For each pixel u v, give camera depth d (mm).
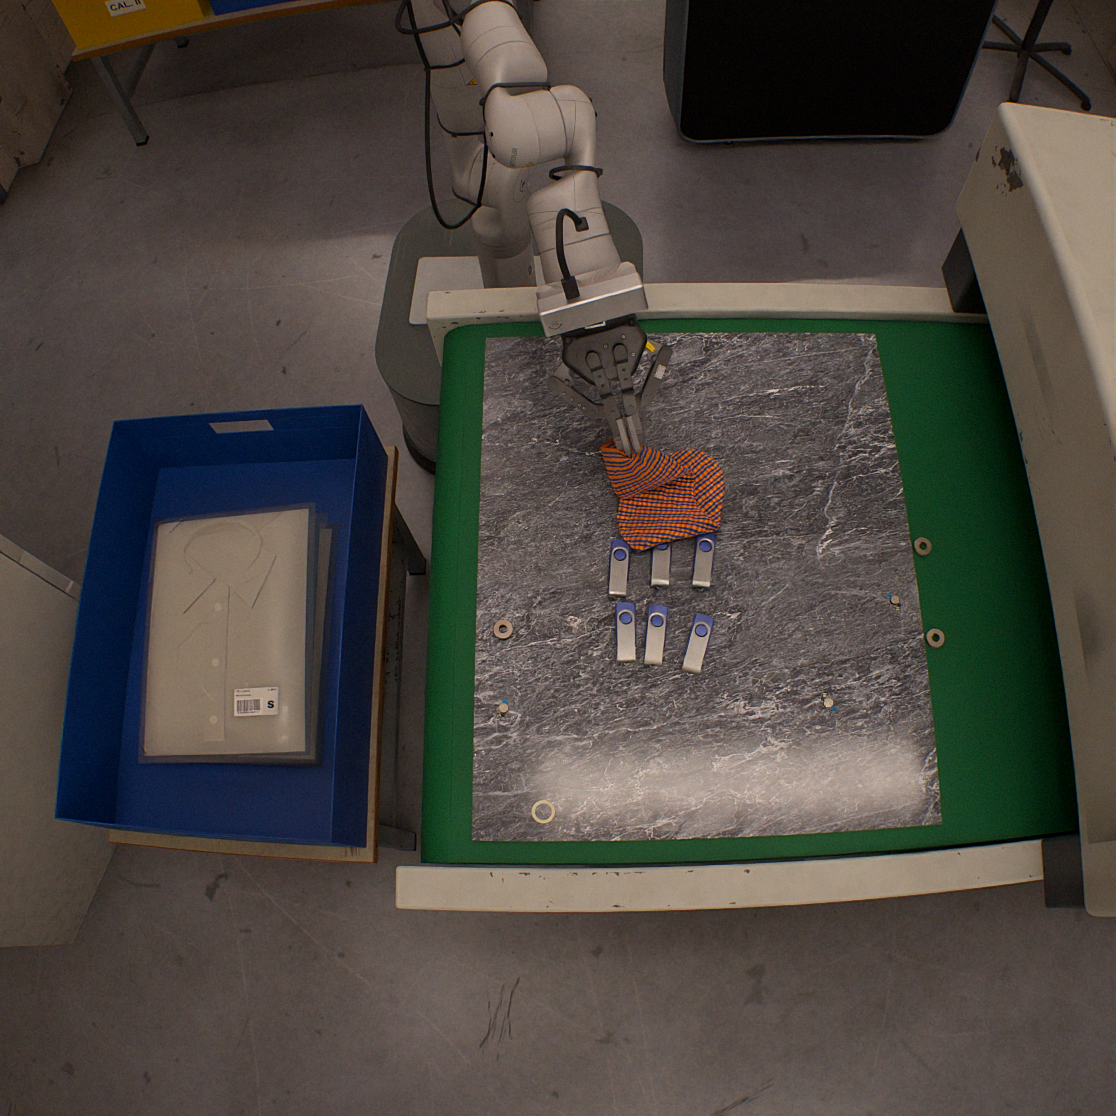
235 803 1143
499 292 1038
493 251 1386
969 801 816
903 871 786
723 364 999
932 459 948
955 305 989
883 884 783
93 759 1097
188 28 1803
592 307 733
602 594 910
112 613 1176
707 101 1881
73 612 1199
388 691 1445
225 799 1146
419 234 1620
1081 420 680
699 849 818
